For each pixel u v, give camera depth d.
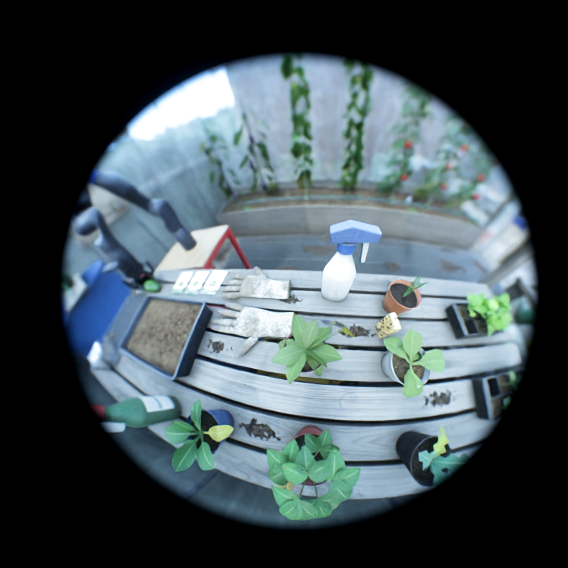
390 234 1.568
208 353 0.331
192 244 0.728
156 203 0.470
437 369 0.187
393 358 0.233
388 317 0.272
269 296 0.401
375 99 1.388
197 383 0.287
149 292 0.491
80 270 0.513
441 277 1.202
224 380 0.291
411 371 0.208
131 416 0.139
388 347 0.236
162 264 0.702
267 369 0.302
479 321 0.254
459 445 0.146
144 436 0.284
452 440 0.158
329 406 0.248
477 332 0.242
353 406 0.242
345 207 1.388
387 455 0.176
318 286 0.421
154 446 0.266
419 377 0.205
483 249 1.312
